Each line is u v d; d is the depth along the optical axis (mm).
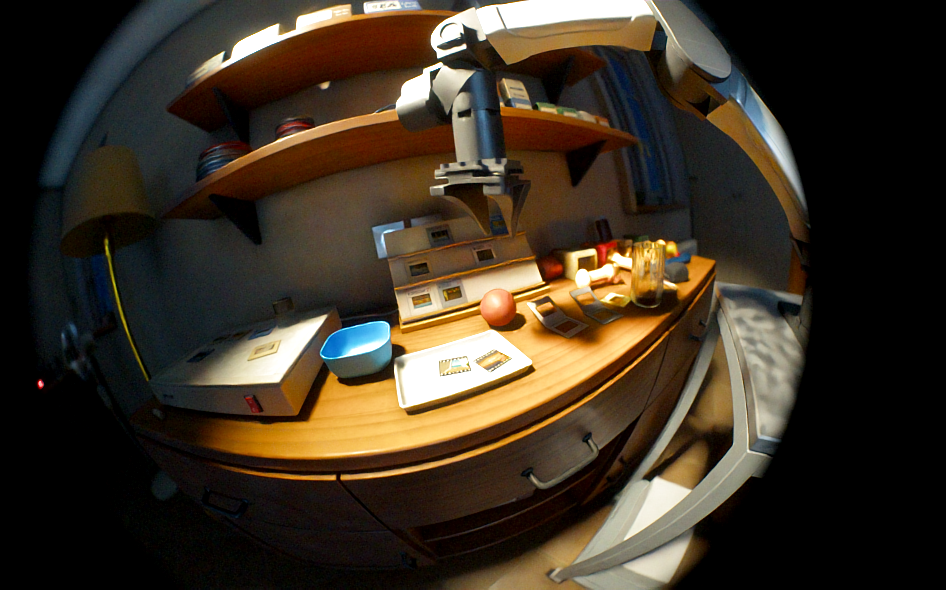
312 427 191
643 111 713
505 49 137
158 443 125
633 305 261
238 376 206
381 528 187
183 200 261
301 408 223
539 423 174
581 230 633
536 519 373
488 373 232
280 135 328
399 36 311
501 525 396
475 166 183
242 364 238
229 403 191
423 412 199
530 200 587
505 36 116
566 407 179
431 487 168
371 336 349
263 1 252
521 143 479
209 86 227
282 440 170
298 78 368
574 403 179
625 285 337
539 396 178
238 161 273
